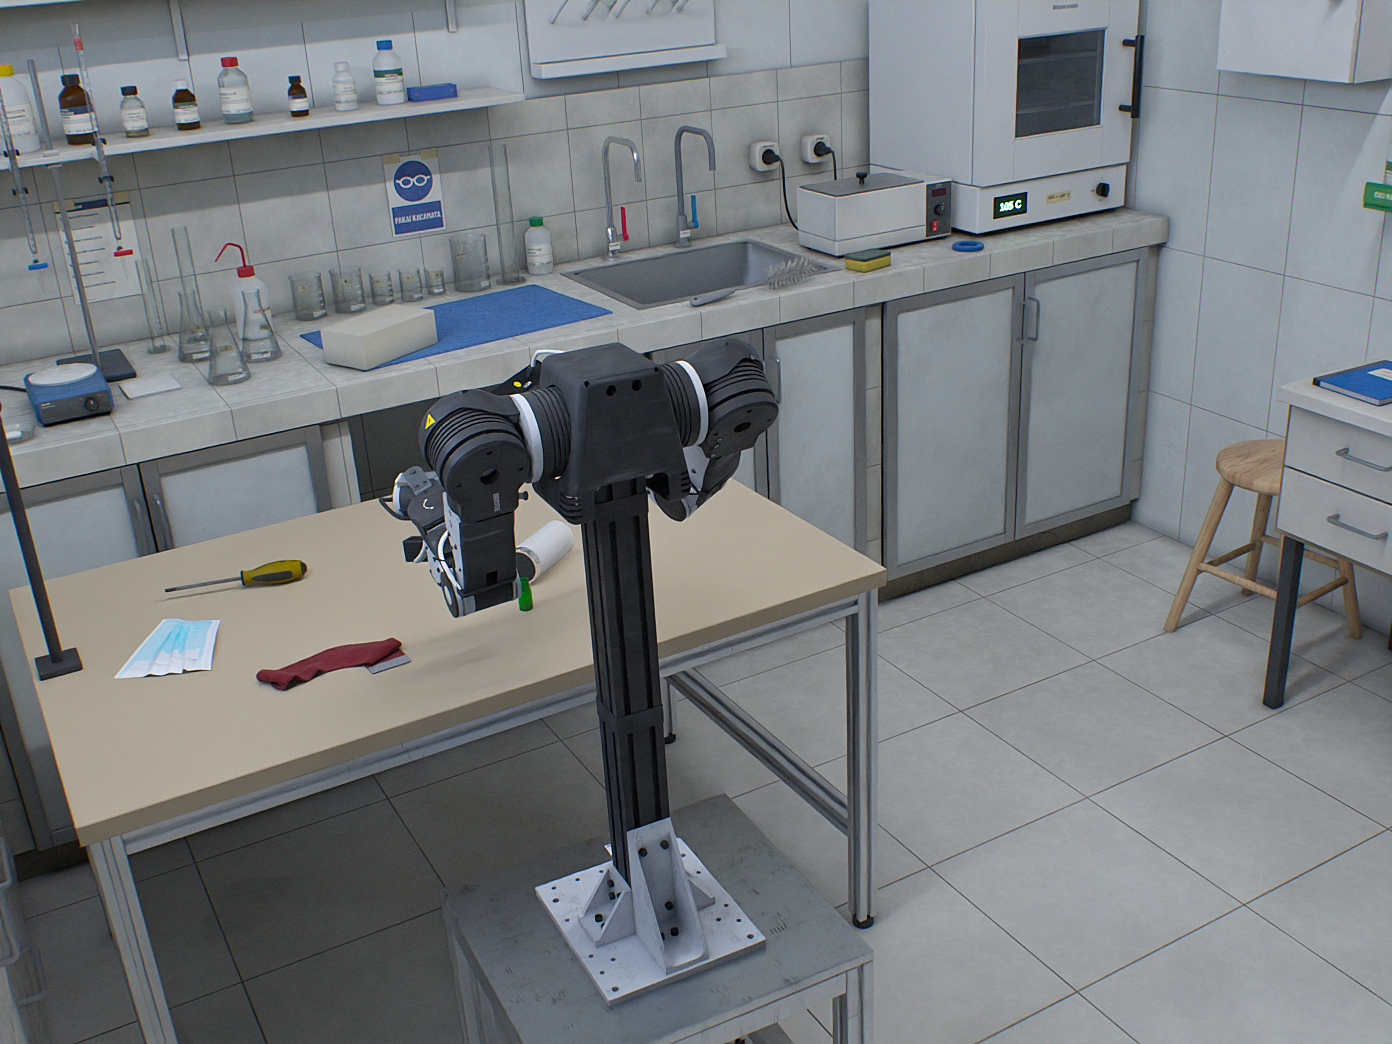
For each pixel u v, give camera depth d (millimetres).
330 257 3236
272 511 2737
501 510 1543
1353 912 2493
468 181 3339
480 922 1879
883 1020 2321
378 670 2027
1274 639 3057
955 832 2772
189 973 2507
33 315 2962
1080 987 2365
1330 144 3189
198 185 3042
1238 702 3145
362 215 3241
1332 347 3318
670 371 1589
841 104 3778
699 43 3511
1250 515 3663
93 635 2177
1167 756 2969
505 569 1626
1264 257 3427
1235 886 2577
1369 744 2966
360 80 3148
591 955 1798
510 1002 1739
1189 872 2621
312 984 2467
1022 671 3319
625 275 3485
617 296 3195
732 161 3671
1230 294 3546
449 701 1944
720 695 2869
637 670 1688
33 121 2743
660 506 1841
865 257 3286
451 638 2110
